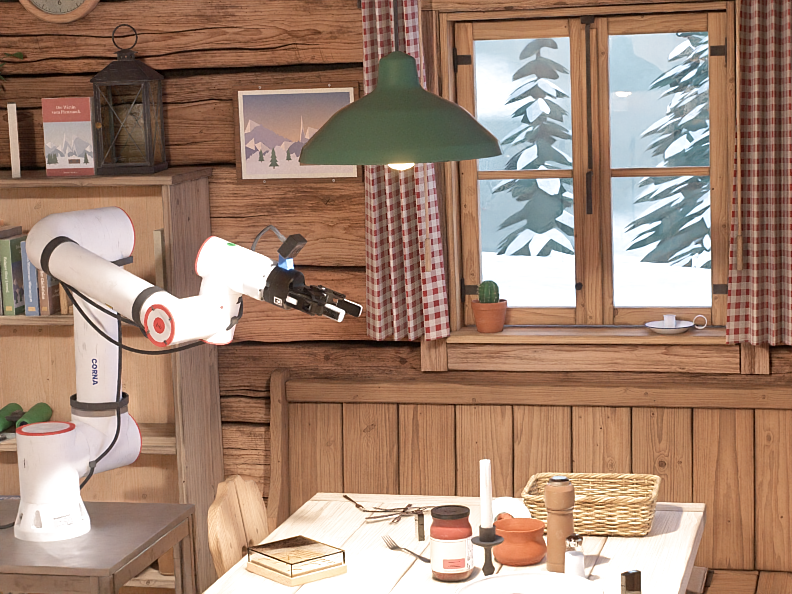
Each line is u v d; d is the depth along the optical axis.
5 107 4.605
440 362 4.394
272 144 4.427
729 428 4.217
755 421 4.202
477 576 3.263
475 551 3.422
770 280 4.060
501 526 3.378
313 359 4.500
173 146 4.503
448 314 4.389
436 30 4.280
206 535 4.471
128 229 3.565
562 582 2.939
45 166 4.604
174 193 4.262
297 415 4.485
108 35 4.504
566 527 3.250
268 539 3.560
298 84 4.380
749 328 4.103
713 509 4.233
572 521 3.260
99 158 4.327
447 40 4.286
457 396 4.359
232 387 4.566
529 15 4.226
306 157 2.866
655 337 4.217
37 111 4.580
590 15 4.243
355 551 3.453
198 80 4.465
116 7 4.489
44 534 3.481
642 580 3.202
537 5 4.202
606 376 4.318
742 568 4.222
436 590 3.190
